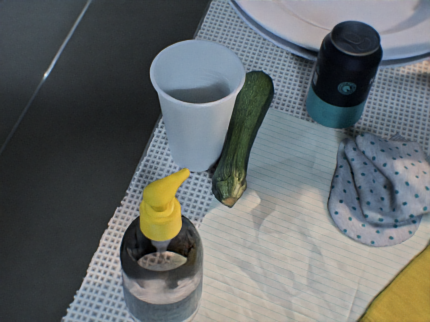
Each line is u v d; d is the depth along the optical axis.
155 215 0.500
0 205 1.731
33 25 2.107
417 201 0.669
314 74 0.716
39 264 1.643
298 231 0.669
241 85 0.620
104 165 1.822
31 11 2.141
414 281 0.640
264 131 0.740
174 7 2.196
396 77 0.801
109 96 1.963
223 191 0.646
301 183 0.703
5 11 2.133
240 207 0.681
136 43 2.092
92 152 1.844
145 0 2.206
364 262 0.654
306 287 0.635
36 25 2.108
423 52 0.763
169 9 2.189
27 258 1.650
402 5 0.841
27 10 2.142
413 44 0.772
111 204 1.752
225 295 0.625
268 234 0.665
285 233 0.667
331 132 0.745
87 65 2.027
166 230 0.506
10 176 1.783
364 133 0.713
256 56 0.806
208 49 0.657
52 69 2.008
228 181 0.651
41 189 1.766
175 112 0.626
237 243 0.657
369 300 0.632
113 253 0.645
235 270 0.640
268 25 0.772
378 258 0.658
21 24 2.106
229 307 0.619
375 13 0.830
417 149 0.721
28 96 1.943
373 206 0.678
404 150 0.716
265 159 0.718
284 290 0.632
